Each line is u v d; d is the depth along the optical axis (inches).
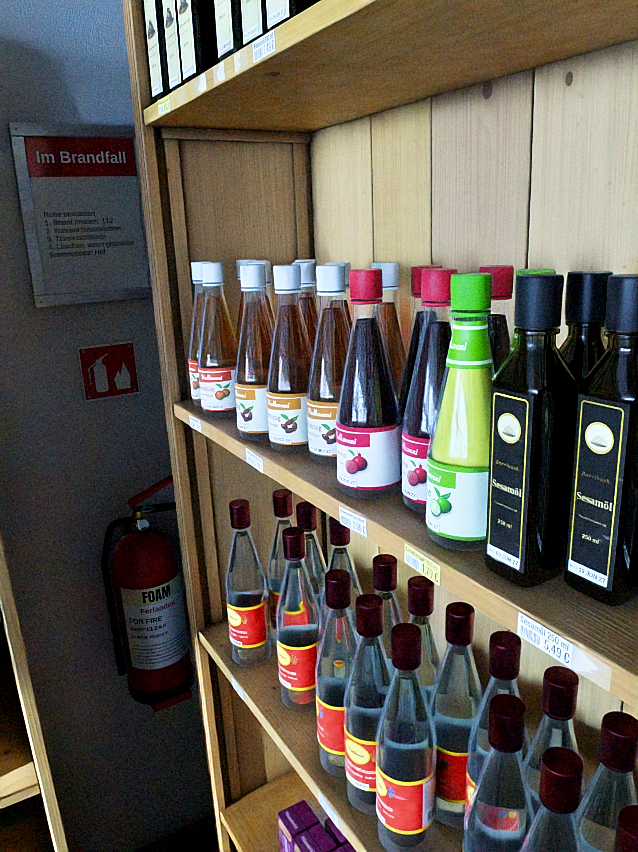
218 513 45.82
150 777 66.54
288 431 30.85
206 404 37.81
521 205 29.07
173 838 69.46
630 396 16.10
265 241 43.10
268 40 23.68
